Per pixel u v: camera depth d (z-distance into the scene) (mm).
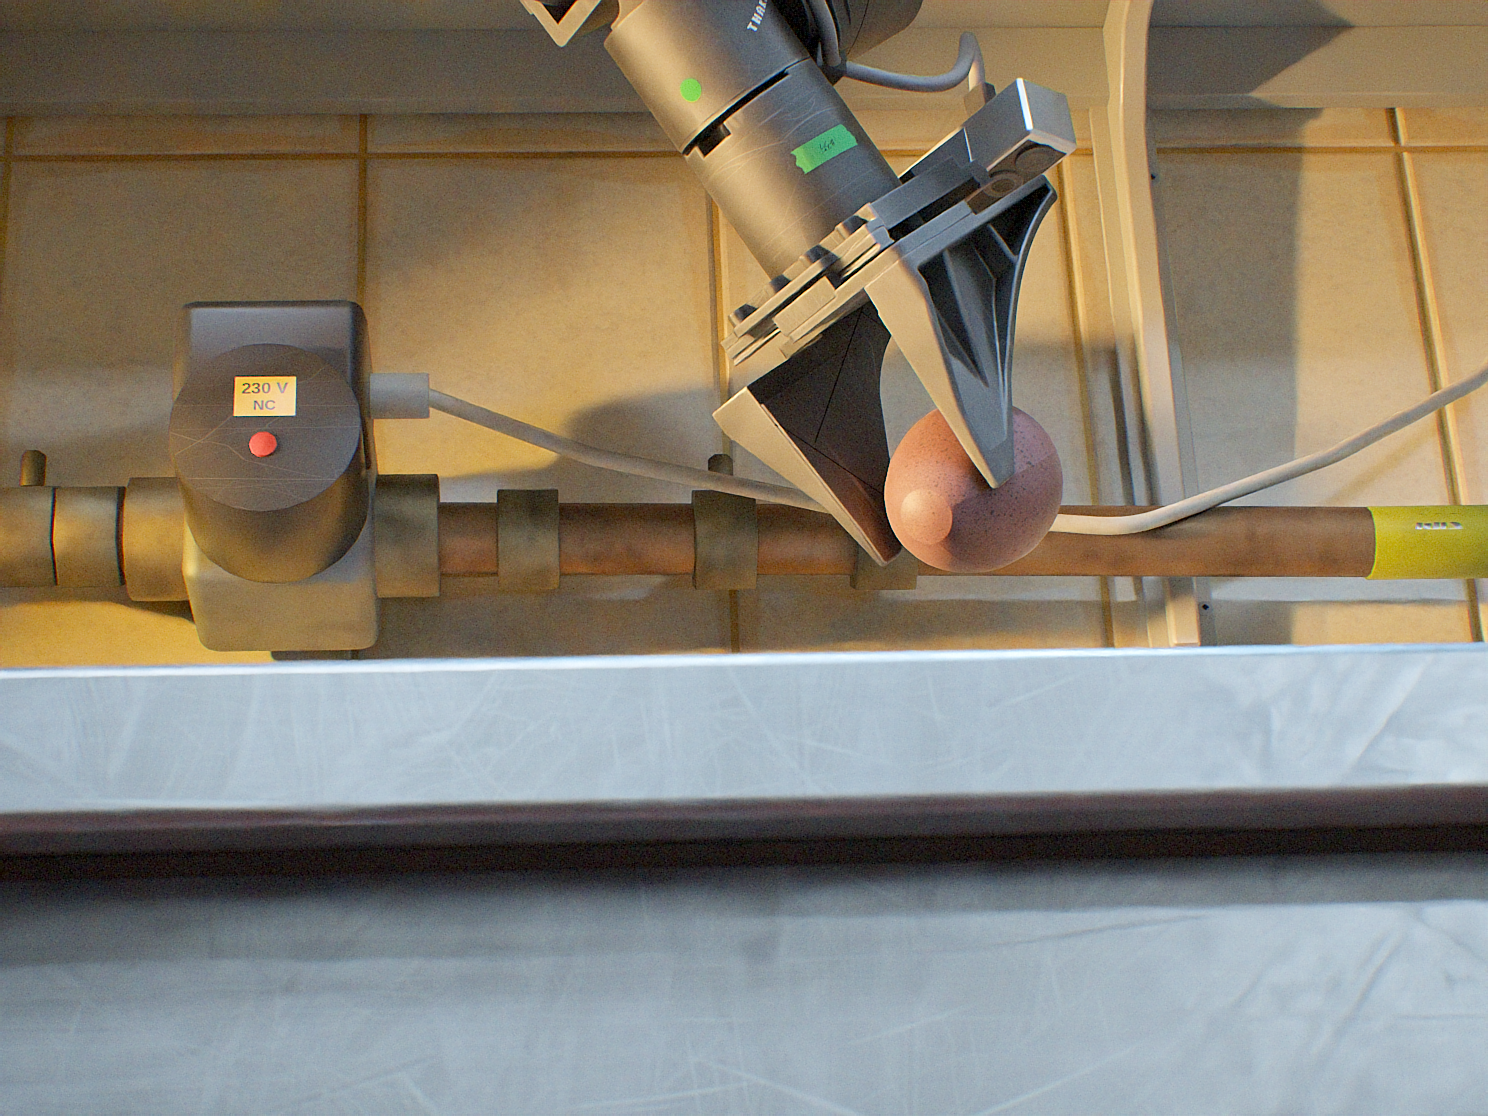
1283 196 1345
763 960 622
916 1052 615
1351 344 1312
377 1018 612
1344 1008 623
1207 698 624
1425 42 1365
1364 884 635
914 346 1013
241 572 1141
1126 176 1315
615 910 625
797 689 621
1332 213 1342
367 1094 605
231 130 1334
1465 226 1342
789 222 1050
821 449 1065
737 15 1050
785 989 619
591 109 1337
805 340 1102
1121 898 631
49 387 1273
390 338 1291
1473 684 628
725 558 1187
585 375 1287
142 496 1176
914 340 1012
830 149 1049
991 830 622
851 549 1194
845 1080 611
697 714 617
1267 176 1350
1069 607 1249
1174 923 630
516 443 1271
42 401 1269
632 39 1056
